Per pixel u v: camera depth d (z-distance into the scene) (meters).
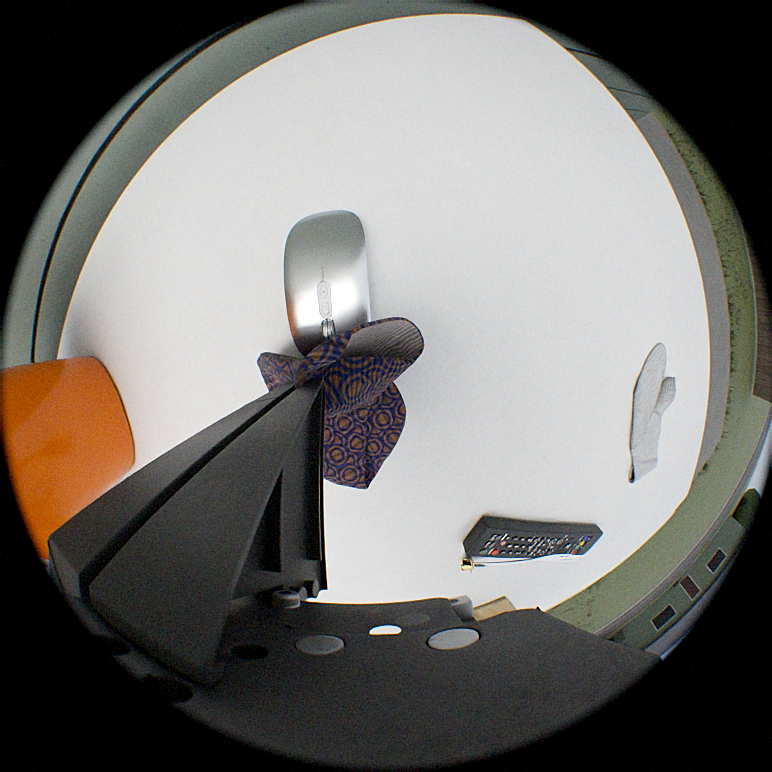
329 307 0.147
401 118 0.123
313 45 0.080
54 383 0.092
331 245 0.137
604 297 0.159
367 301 0.148
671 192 0.106
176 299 0.163
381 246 0.156
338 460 0.185
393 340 0.130
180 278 0.158
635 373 0.177
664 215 0.121
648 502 0.237
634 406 0.182
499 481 0.207
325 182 0.141
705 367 0.170
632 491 0.224
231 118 0.112
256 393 0.186
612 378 0.179
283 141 0.127
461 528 0.225
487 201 0.143
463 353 0.176
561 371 0.178
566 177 0.130
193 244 0.150
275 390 0.085
